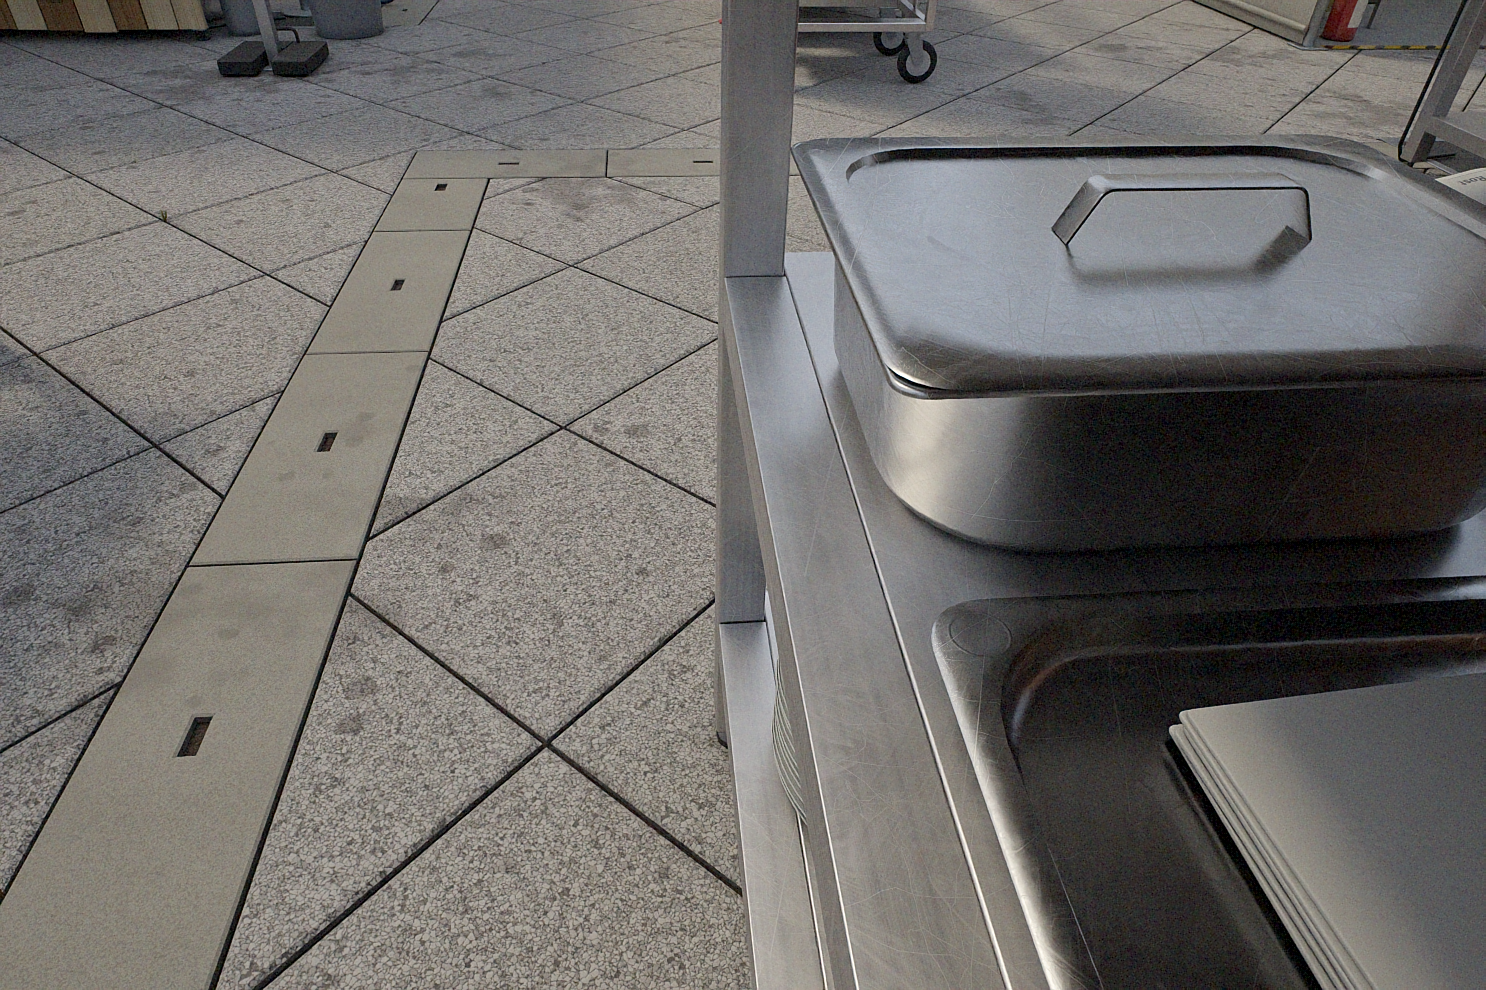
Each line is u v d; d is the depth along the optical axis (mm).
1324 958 252
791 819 655
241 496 1220
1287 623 349
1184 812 298
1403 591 353
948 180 475
